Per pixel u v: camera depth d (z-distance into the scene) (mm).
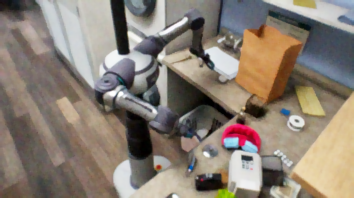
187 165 956
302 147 1071
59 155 1932
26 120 2198
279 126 1166
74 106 2387
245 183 808
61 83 2657
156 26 1572
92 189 1728
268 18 1575
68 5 1907
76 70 2619
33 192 1682
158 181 893
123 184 1516
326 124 1200
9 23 3724
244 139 1022
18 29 3590
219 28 1952
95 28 1837
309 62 1482
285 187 886
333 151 363
